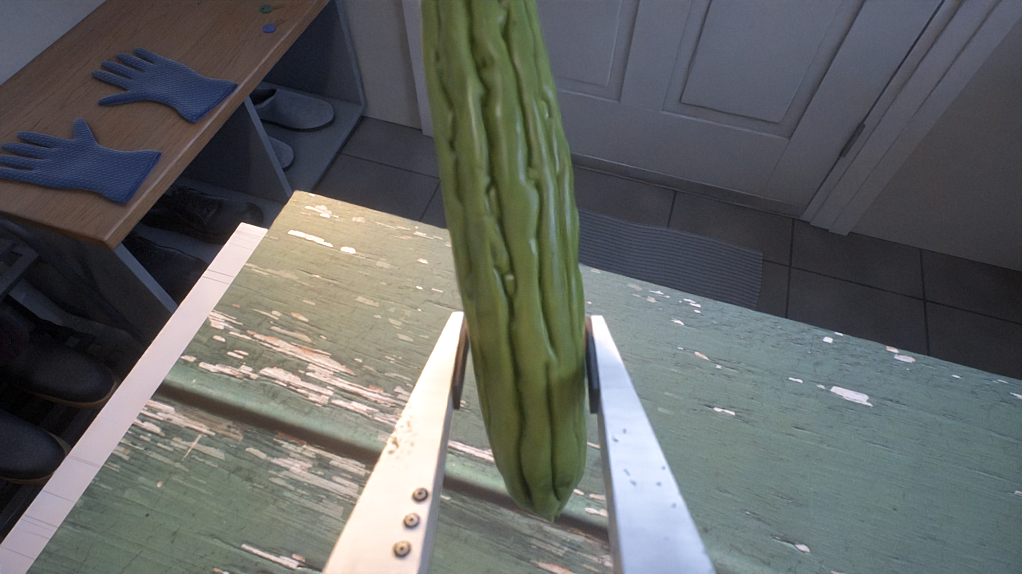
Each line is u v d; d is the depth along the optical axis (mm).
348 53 1499
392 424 451
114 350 1312
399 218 562
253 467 432
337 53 1511
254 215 1357
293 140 1556
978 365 1319
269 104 1540
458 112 149
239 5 1254
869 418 458
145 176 981
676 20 1219
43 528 411
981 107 1171
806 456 441
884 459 441
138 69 1134
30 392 1131
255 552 401
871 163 1332
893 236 1493
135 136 1035
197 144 1045
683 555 121
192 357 479
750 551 405
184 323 500
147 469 430
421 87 1555
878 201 1422
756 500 424
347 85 1591
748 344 492
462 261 163
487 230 153
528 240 153
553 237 156
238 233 553
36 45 1151
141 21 1217
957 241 1446
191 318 503
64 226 925
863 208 1428
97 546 402
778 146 1386
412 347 487
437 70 153
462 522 413
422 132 1693
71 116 1060
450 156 155
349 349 485
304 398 461
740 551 405
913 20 1085
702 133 1423
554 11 1289
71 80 1113
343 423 451
